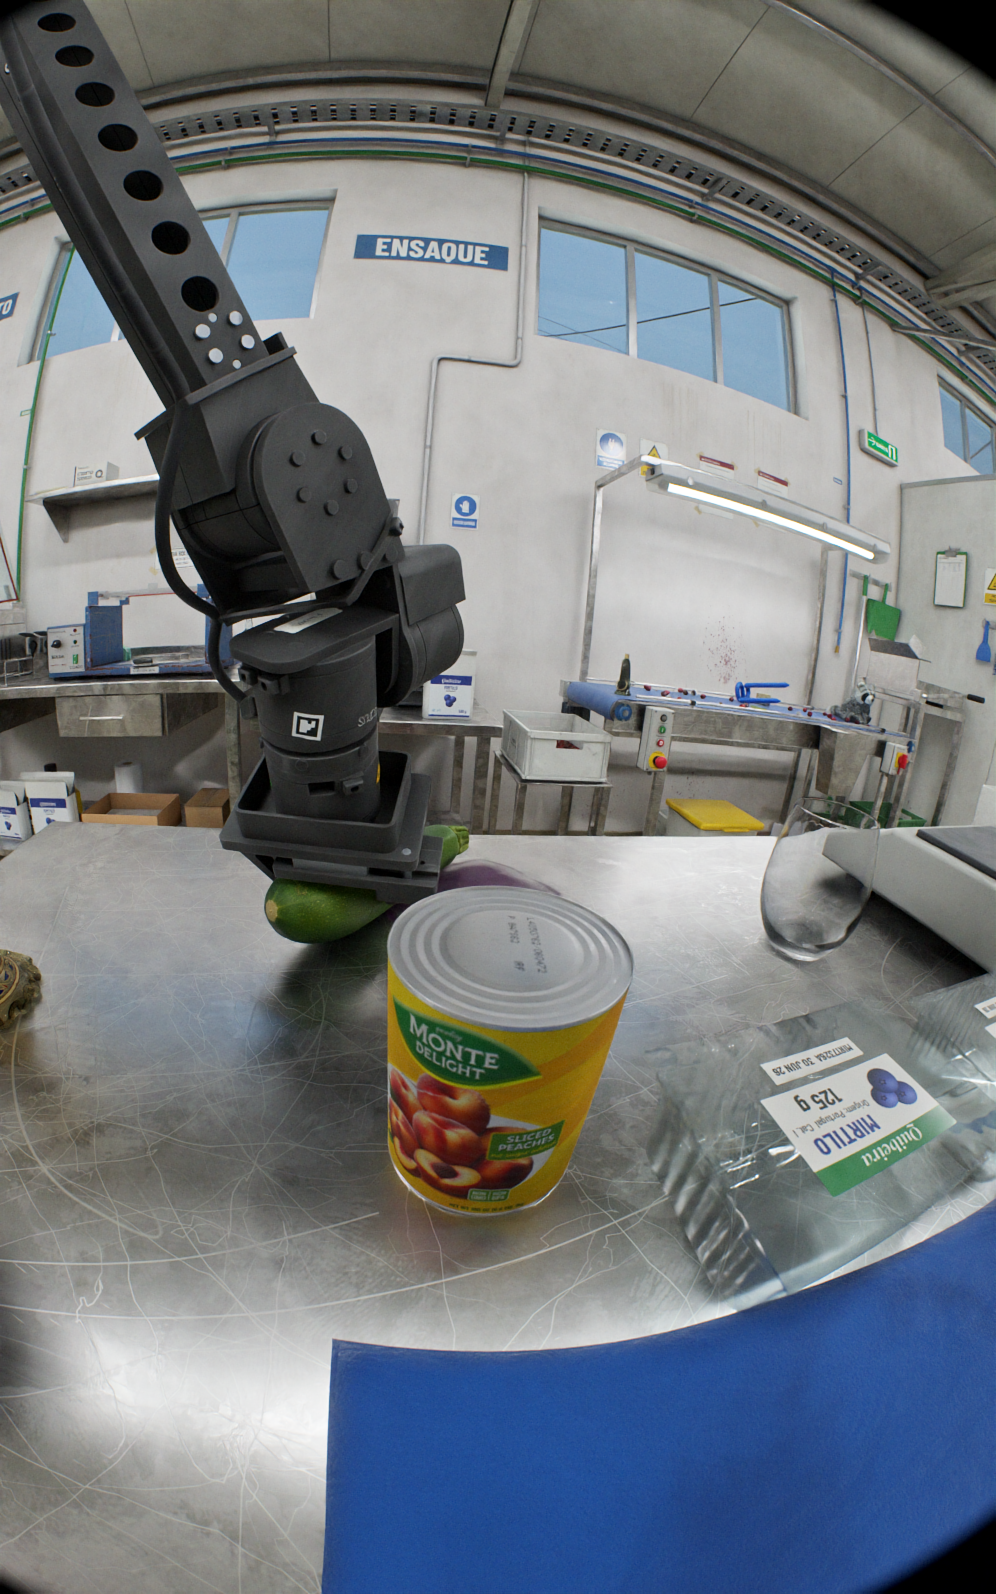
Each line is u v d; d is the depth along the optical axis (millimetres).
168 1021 237
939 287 1488
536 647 2328
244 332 137
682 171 1309
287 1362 96
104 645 1650
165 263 101
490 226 1576
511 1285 130
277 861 278
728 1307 111
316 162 1317
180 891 362
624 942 164
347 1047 240
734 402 1979
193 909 342
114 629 1711
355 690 223
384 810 288
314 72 906
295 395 165
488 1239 148
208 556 204
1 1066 178
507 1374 96
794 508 1647
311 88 1035
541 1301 123
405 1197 164
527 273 1694
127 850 414
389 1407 84
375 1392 89
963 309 1625
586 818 2632
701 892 416
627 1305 119
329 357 1784
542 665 2358
